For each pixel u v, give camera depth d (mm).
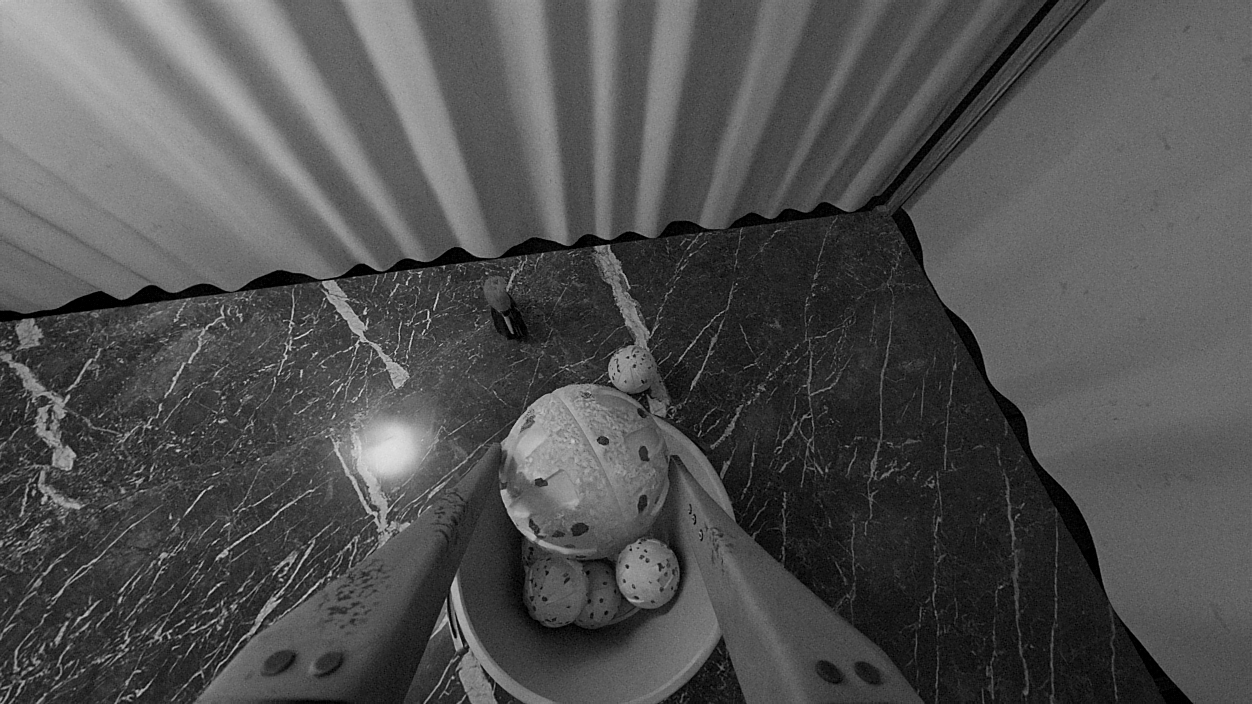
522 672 385
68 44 418
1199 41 475
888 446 718
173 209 618
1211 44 467
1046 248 662
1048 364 682
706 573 132
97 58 430
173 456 648
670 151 675
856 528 663
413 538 112
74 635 554
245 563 597
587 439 169
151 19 424
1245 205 472
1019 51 623
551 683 391
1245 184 474
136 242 662
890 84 655
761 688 92
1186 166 510
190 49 443
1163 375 568
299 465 653
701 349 770
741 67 596
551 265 824
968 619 621
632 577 498
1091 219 603
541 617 479
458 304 778
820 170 816
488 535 479
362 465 658
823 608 101
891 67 633
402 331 751
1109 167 569
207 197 617
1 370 684
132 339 717
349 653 76
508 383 724
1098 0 572
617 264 833
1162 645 598
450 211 725
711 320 795
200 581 586
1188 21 485
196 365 706
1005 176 705
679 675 372
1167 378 563
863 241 891
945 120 855
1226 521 531
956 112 841
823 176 825
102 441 650
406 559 103
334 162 599
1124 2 549
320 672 72
